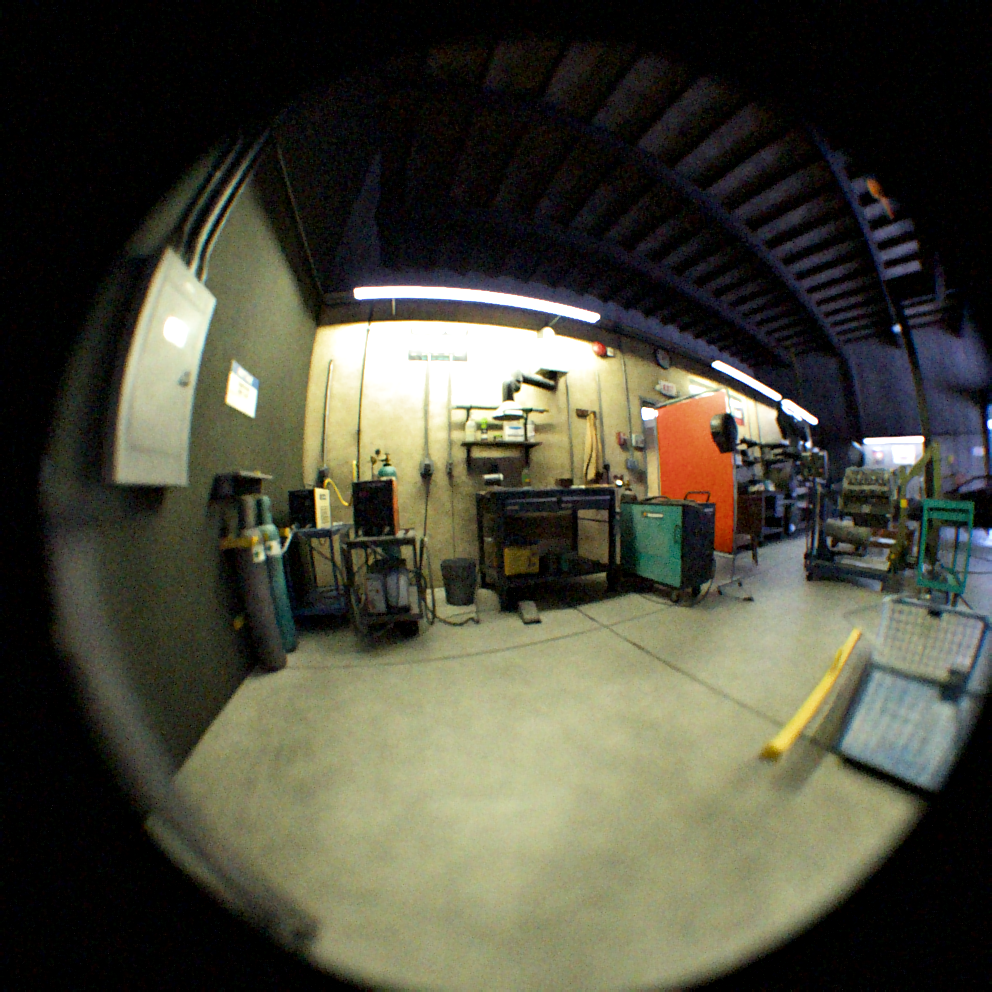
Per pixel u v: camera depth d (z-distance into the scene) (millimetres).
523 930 250
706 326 7940
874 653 458
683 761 729
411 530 2384
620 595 2540
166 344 423
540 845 495
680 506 2280
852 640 883
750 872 268
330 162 1039
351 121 891
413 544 1802
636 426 3622
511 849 483
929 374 3190
